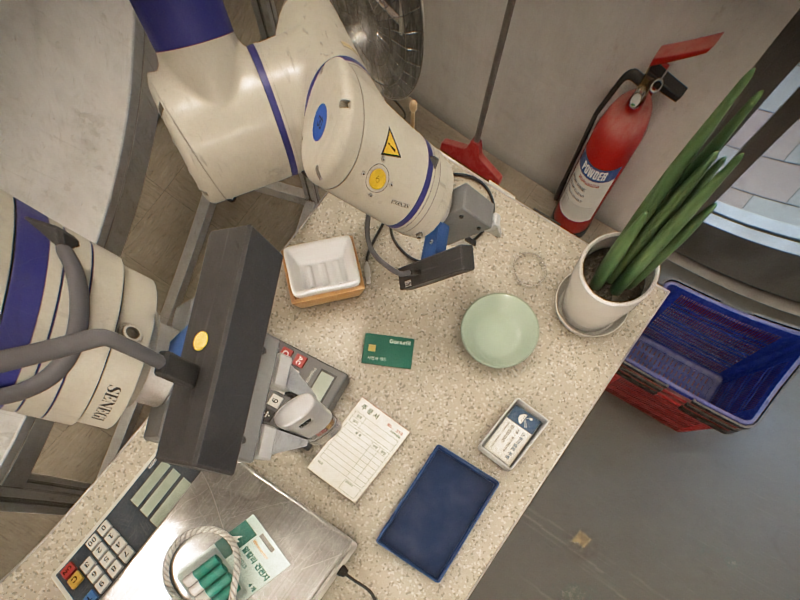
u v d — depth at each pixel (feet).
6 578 2.312
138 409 5.167
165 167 6.051
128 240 5.905
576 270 2.218
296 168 1.941
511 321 2.476
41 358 0.597
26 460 2.543
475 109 5.759
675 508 5.369
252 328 0.757
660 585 5.235
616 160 4.722
